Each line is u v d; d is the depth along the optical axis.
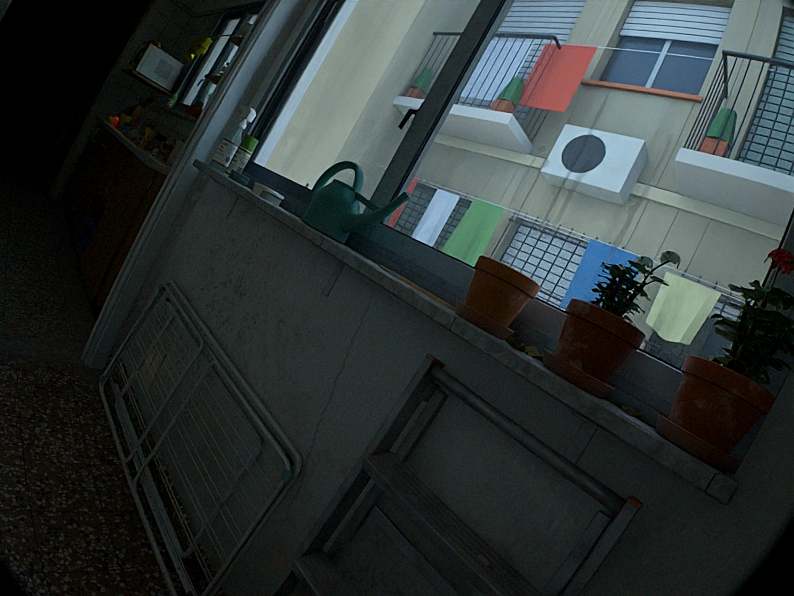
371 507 0.771
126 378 1.484
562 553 0.596
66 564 0.867
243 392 1.173
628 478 0.579
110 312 1.678
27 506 0.945
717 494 0.415
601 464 0.607
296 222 1.050
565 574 0.558
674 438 0.471
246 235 1.424
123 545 1.023
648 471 0.566
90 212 2.708
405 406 0.760
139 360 1.640
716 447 0.448
